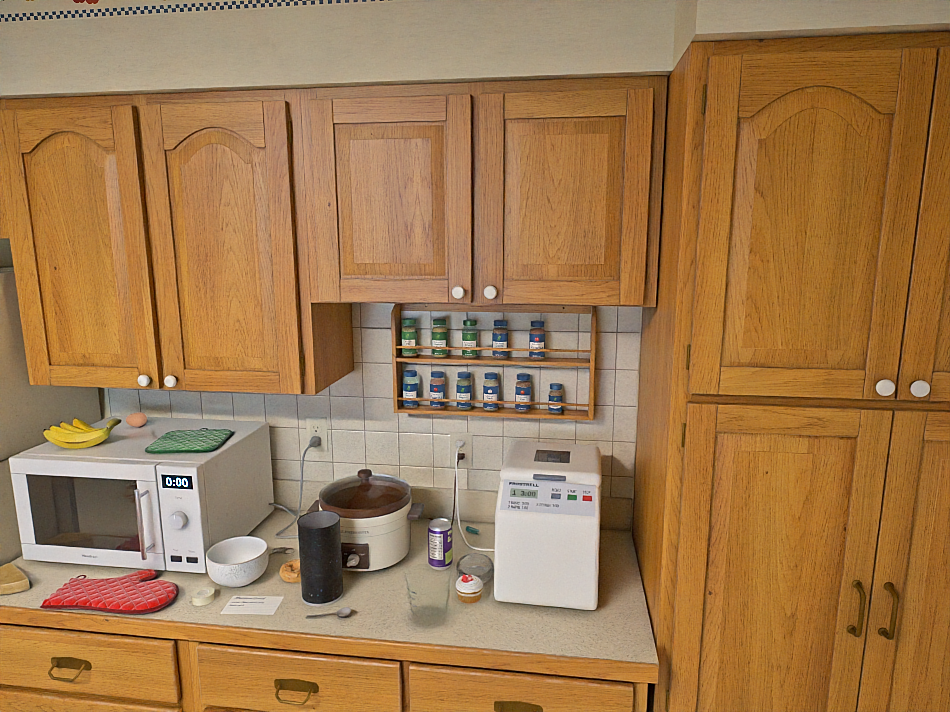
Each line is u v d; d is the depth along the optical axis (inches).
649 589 59.67
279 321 63.12
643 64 53.75
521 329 72.84
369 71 57.03
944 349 46.19
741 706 53.40
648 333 64.89
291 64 57.89
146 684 60.00
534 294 59.06
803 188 45.38
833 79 43.81
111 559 65.89
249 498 73.18
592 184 56.57
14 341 68.69
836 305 46.52
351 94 58.87
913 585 49.64
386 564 65.40
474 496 76.81
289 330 63.14
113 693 60.75
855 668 51.34
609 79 55.51
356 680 56.62
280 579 64.59
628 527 74.78
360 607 59.71
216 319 64.09
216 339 64.49
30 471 65.30
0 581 62.24
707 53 45.36
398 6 55.66
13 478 65.76
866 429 47.78
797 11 42.63
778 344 47.60
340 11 56.43
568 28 54.05
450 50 55.73
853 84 43.70
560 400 71.68
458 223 58.84
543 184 57.17
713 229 46.70
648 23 53.11
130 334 65.97
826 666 51.98
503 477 61.66
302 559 59.59
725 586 51.66
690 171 46.96
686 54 47.05
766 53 44.84
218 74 59.00
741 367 48.26
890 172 44.37
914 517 48.79
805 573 50.53
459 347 71.61
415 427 76.88
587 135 55.87
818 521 49.62
